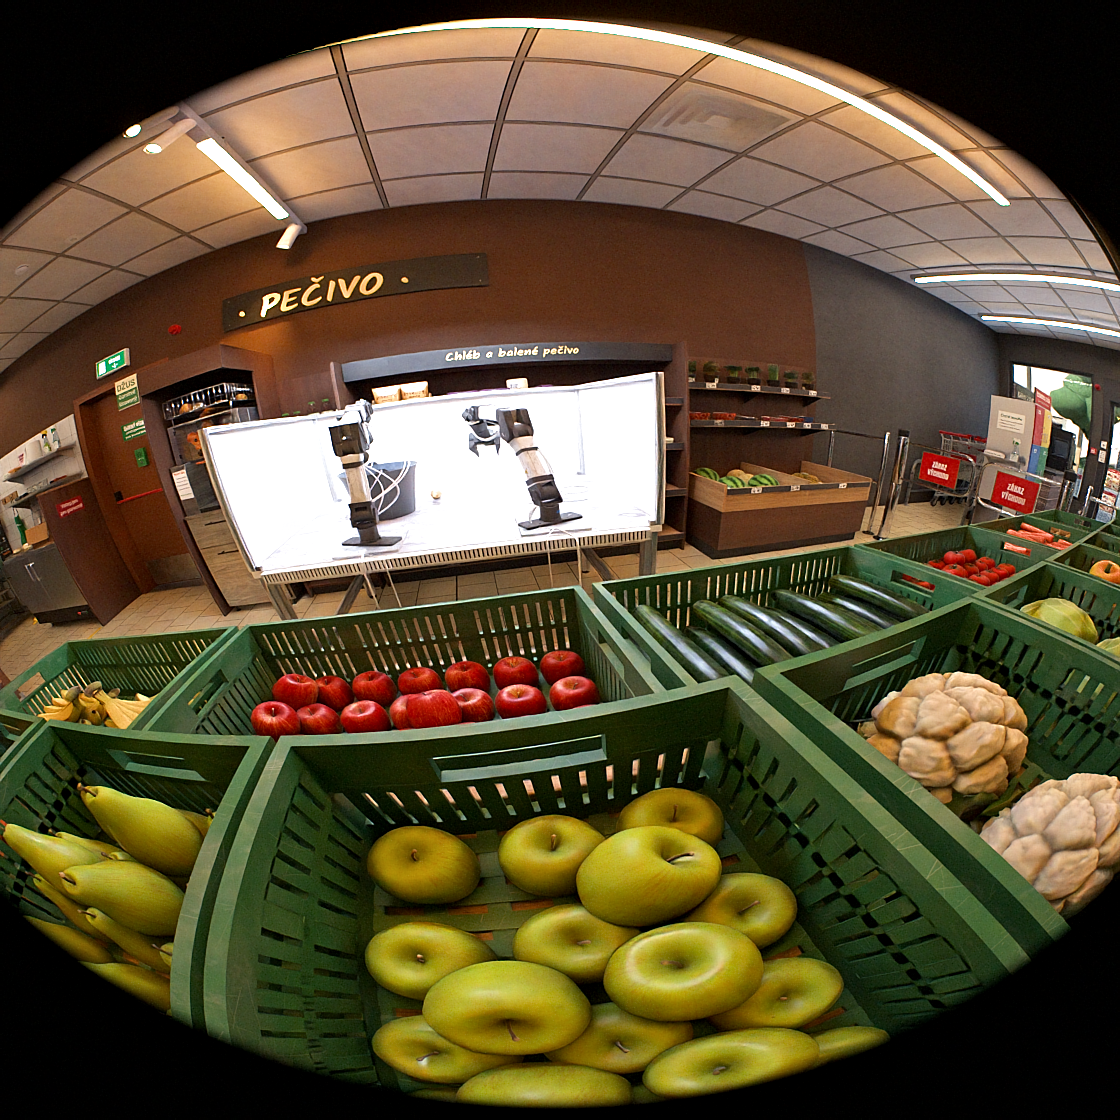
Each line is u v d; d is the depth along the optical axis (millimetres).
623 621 562
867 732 247
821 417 2808
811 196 1113
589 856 169
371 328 1942
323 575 1111
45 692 393
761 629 598
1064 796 69
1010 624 237
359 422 1169
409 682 620
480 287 1927
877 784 137
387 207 1432
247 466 1110
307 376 1997
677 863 156
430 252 1721
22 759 98
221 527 1820
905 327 2407
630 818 218
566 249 1851
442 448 1902
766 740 199
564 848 198
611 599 625
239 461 1059
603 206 1667
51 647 1552
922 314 2328
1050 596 324
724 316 2253
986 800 127
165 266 1155
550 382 2338
